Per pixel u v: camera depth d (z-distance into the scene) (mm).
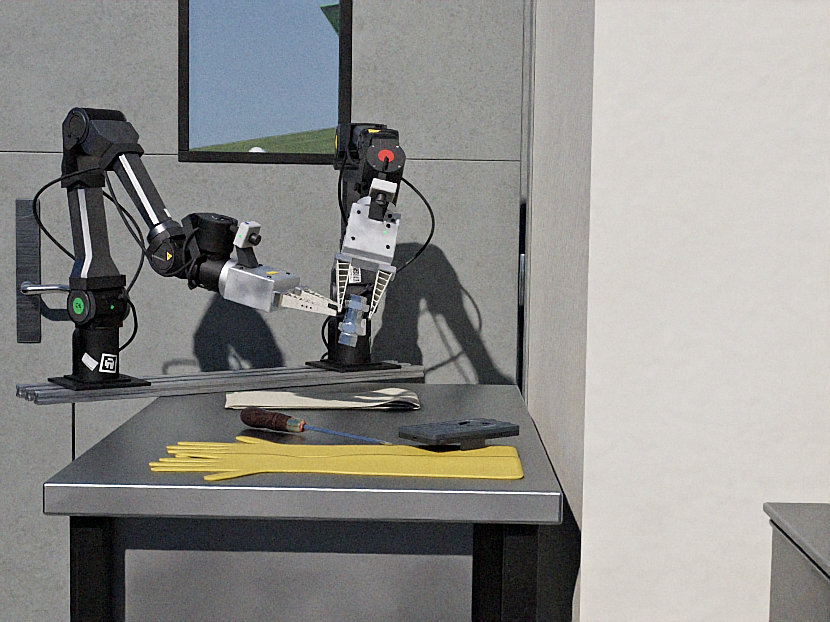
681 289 1683
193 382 2351
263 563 1715
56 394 2221
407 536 1710
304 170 2706
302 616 1720
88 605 1678
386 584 1715
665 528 1707
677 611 1715
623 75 1663
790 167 1669
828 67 1659
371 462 1775
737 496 1703
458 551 1711
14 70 2606
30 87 2613
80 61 2623
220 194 2684
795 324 1684
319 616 1720
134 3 2630
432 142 2740
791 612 1502
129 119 2646
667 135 1668
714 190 1672
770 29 1656
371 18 2702
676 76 1662
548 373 2243
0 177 2618
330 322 2600
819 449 1696
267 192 2698
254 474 1704
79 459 1781
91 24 2621
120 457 1798
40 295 2647
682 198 1674
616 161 1671
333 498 1638
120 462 1766
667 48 1659
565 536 1917
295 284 2109
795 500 1702
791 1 1653
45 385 2300
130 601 1721
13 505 2672
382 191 2064
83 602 1678
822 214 1673
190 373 2458
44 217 2637
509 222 2778
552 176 2227
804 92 1661
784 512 1570
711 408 1694
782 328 1685
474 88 2745
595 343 1689
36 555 2687
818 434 1695
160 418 2105
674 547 1709
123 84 2639
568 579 1866
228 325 2708
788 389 1691
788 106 1663
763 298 1682
